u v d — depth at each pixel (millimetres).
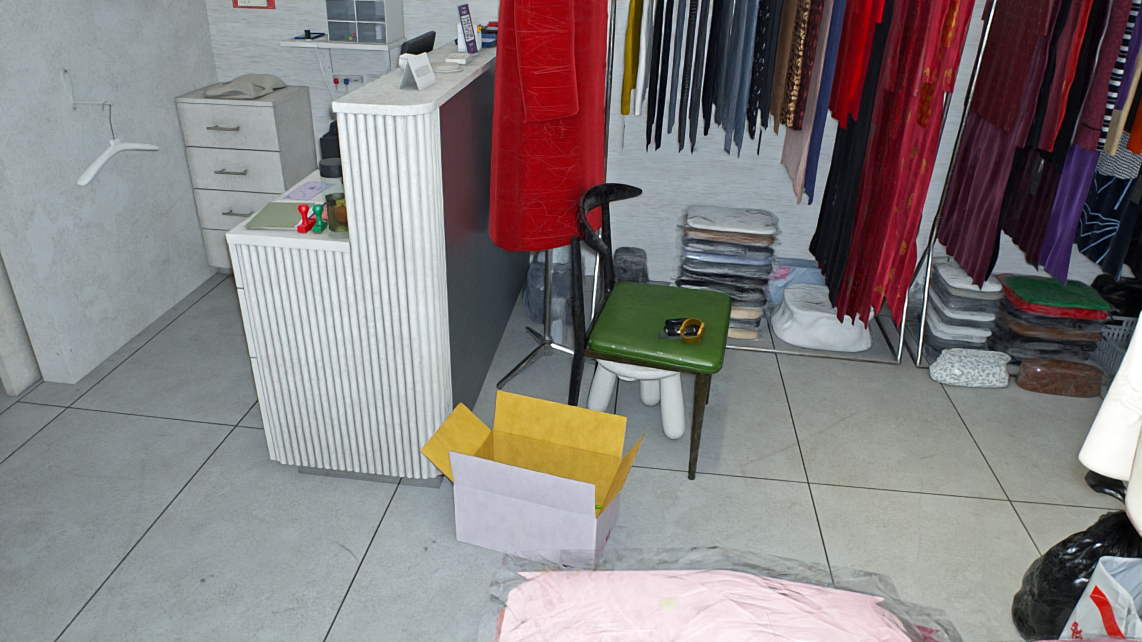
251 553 1898
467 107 1996
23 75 2203
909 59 2316
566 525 1825
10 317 2395
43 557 1846
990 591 1870
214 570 1842
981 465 2331
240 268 1857
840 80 2434
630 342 2090
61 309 2451
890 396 2670
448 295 1967
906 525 2079
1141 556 1575
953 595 1856
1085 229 2709
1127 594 1358
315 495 2102
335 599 1781
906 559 1964
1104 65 2247
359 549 1928
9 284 2380
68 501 2030
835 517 2101
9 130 2172
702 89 3050
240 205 3143
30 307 2406
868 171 2526
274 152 3015
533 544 1890
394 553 1921
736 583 1022
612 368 2227
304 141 3226
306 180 2183
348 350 1923
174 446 2266
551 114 1986
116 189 2669
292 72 3198
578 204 2068
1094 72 2260
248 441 2305
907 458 2352
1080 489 2238
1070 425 2543
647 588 1019
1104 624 1391
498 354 2831
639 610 962
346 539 1957
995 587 1883
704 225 2805
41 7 2242
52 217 2376
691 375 2749
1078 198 2482
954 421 2543
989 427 2517
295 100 3107
